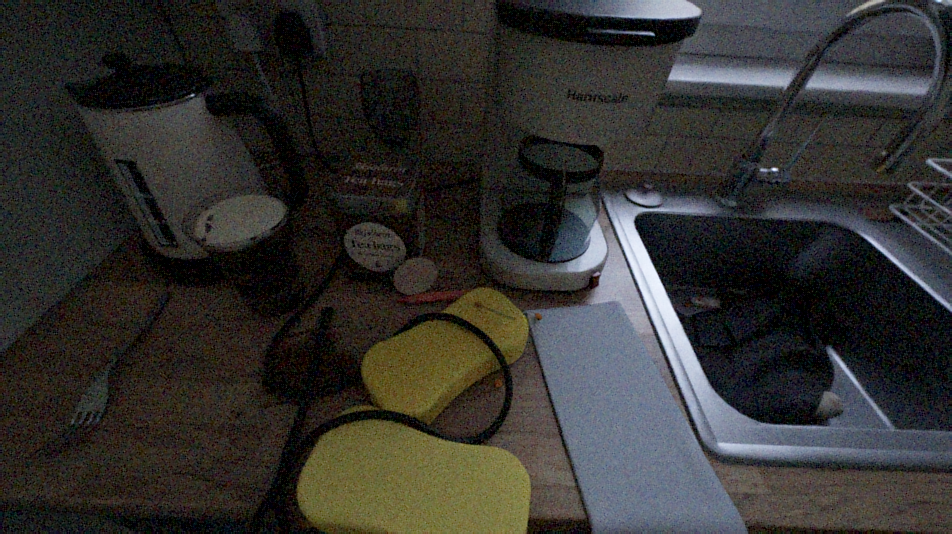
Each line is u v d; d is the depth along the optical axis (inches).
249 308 17.75
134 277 18.81
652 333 17.82
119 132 14.40
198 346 16.14
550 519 12.17
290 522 19.65
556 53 11.92
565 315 18.20
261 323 17.16
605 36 10.71
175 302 17.79
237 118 27.09
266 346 16.30
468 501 10.98
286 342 16.49
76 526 18.96
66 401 14.16
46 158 16.82
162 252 18.11
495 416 14.53
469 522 10.61
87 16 18.28
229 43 23.73
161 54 22.67
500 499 11.06
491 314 16.12
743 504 12.73
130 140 14.61
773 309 26.53
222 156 16.88
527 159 16.58
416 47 23.67
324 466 11.48
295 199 19.42
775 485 13.21
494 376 15.77
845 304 25.19
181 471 12.64
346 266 18.73
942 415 19.84
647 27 11.00
